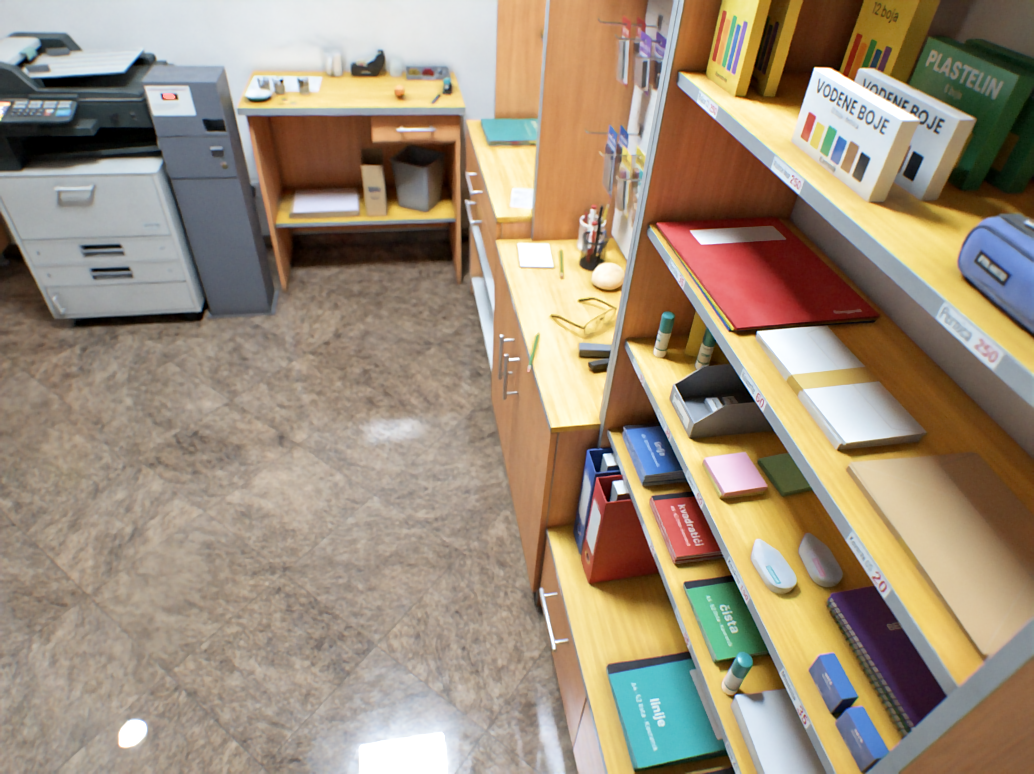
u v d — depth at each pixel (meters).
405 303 3.247
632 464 1.452
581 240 2.136
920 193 0.700
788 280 1.046
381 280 3.392
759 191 1.190
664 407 1.210
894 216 0.668
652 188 1.149
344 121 3.203
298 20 2.915
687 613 1.184
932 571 0.645
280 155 3.256
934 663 0.592
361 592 2.044
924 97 0.695
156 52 2.901
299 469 2.406
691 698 1.411
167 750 1.679
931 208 0.688
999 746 0.632
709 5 0.970
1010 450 0.795
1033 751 0.667
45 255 2.694
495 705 1.807
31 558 2.072
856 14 1.015
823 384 0.846
